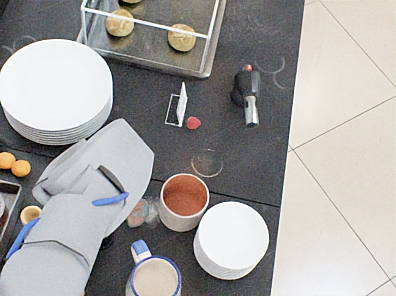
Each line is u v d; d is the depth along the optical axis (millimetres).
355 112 2252
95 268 890
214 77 1108
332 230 1982
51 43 1008
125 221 935
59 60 1004
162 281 885
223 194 985
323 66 2349
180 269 907
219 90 1094
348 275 1907
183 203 964
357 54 2407
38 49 1000
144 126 1031
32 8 1131
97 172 553
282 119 1080
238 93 1069
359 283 1898
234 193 988
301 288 1862
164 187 900
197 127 1045
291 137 2152
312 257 1921
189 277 903
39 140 955
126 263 900
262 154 1035
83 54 1009
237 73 1061
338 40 2433
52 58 1003
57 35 1106
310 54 2372
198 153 1018
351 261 1933
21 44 1084
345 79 2330
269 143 1049
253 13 1206
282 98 1105
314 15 2487
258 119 1072
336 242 1961
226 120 1061
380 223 2021
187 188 956
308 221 1986
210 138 1037
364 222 2014
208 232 867
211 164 1010
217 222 880
